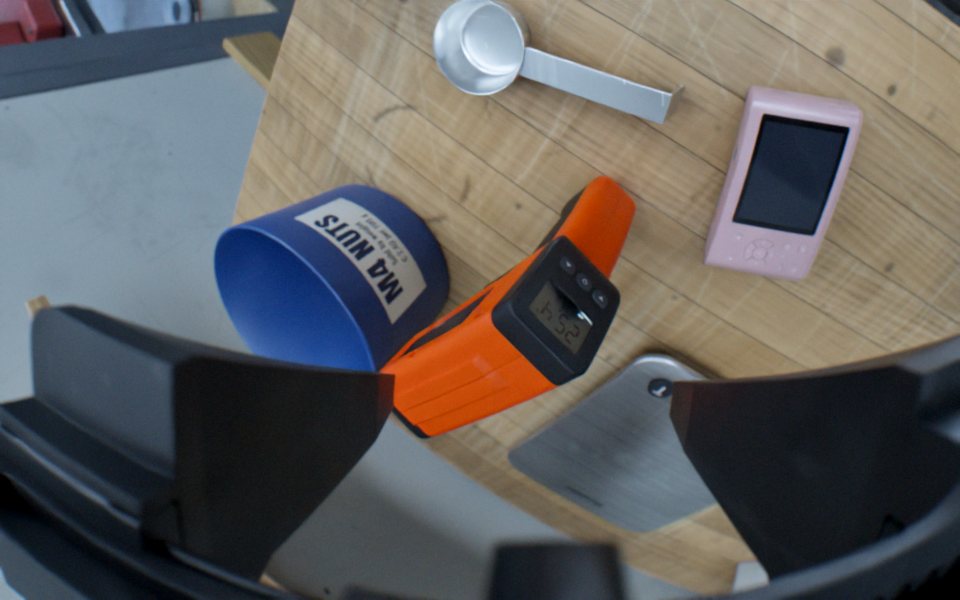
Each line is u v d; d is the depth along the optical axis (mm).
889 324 168
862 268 182
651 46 246
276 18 1092
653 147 247
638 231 253
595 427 250
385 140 341
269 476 50
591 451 251
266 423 54
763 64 215
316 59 369
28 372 253
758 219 192
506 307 148
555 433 266
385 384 92
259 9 1389
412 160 330
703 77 232
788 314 204
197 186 573
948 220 155
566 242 183
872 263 179
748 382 58
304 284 359
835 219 193
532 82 282
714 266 207
